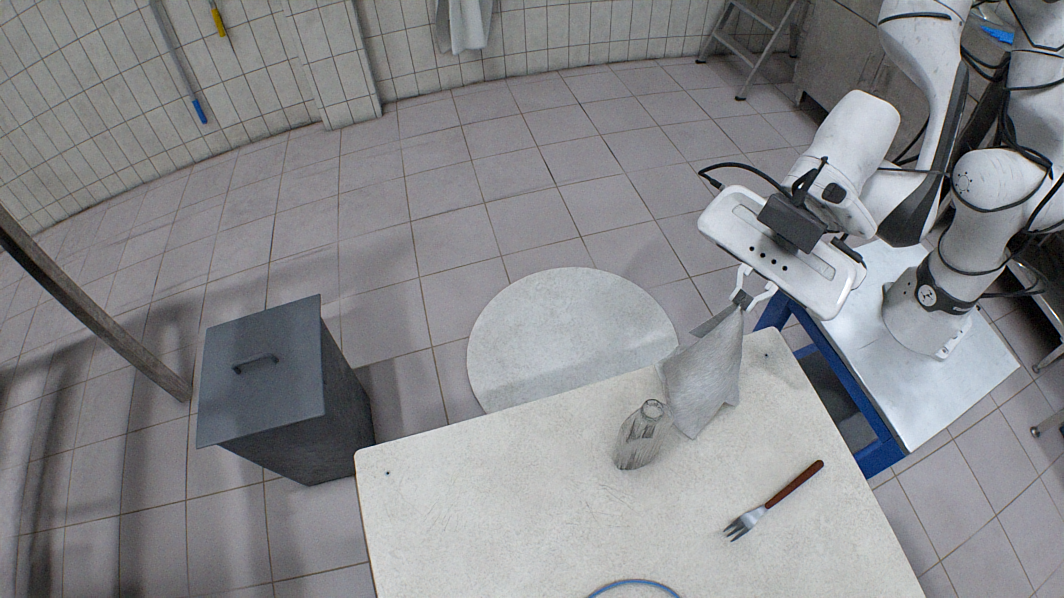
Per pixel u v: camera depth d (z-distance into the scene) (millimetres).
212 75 1754
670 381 691
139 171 1906
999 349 767
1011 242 1564
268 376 912
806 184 455
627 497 638
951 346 756
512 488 640
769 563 587
